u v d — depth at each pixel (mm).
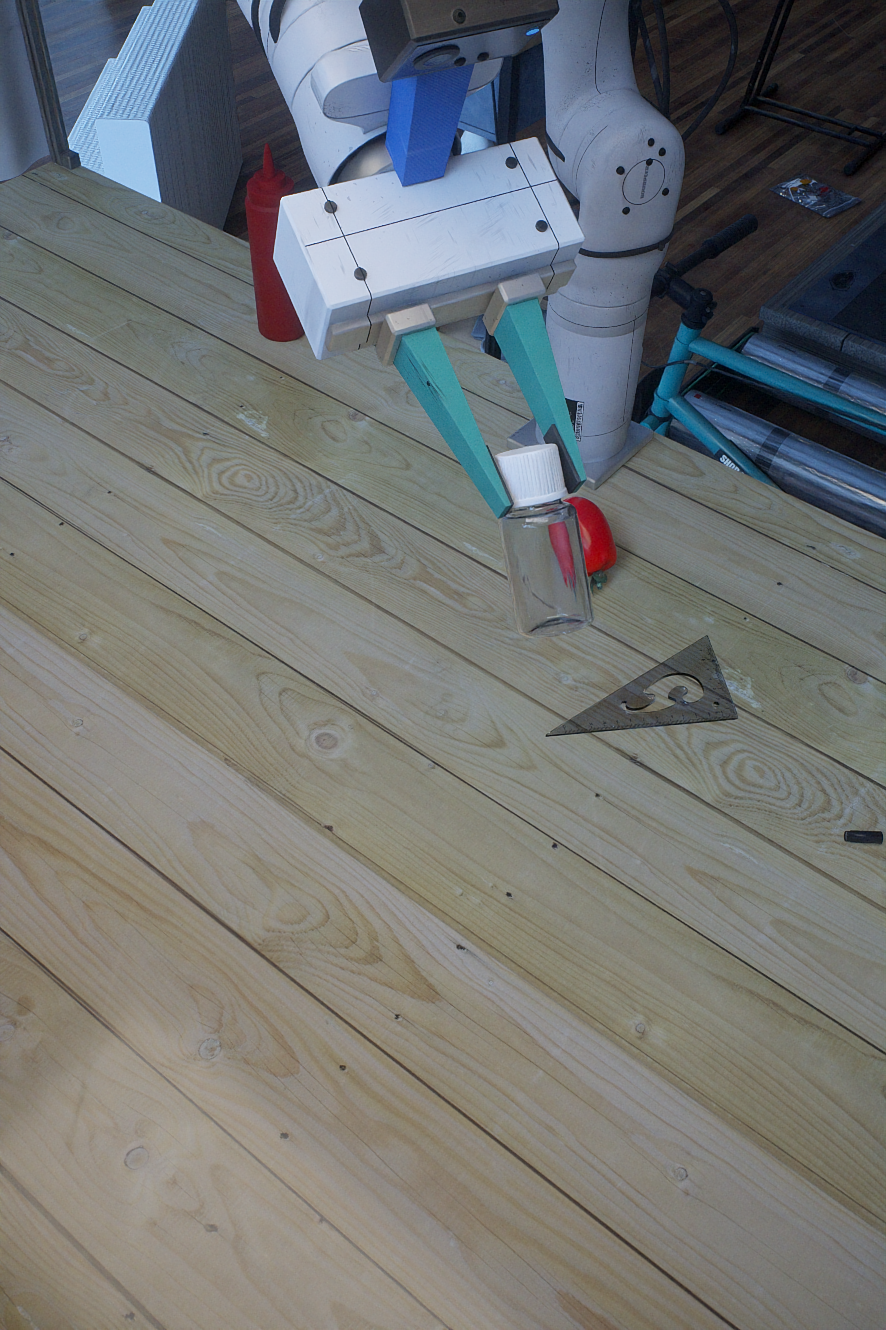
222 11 3184
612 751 957
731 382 2729
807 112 3769
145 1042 787
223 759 943
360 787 928
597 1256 706
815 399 1908
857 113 3861
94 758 941
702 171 3571
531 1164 741
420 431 1227
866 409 1875
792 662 1025
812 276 2850
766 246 3286
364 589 1072
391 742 958
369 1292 690
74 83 3878
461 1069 780
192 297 1384
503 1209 723
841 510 2380
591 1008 810
